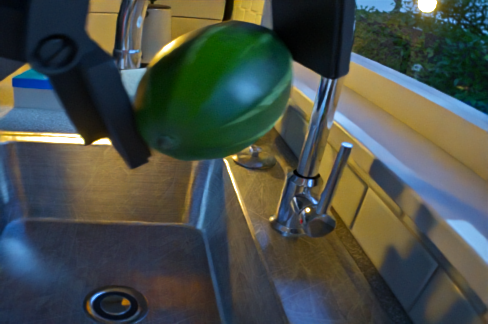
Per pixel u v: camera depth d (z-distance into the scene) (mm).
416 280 343
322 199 391
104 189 670
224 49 98
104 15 1267
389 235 397
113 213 694
